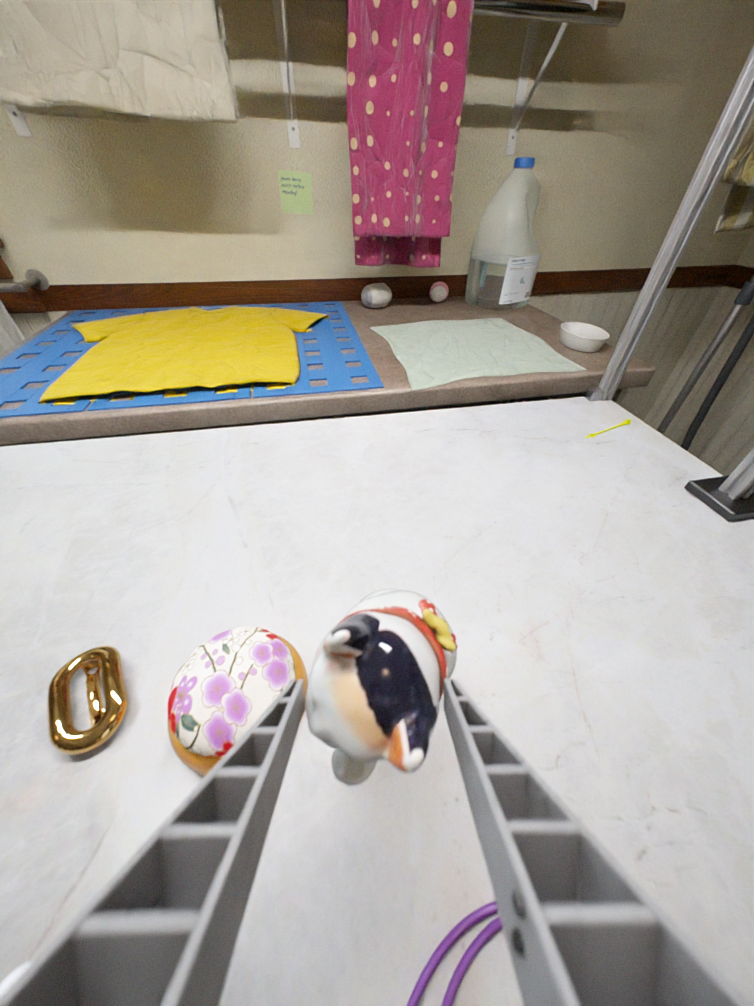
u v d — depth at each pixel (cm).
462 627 29.1
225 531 36.7
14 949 17.0
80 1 51.1
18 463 44.8
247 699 20.9
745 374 122.9
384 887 18.5
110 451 47.0
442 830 20.1
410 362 68.2
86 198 79.4
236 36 69.5
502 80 81.0
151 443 48.5
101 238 84.1
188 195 82.4
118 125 73.6
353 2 55.7
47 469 44.0
